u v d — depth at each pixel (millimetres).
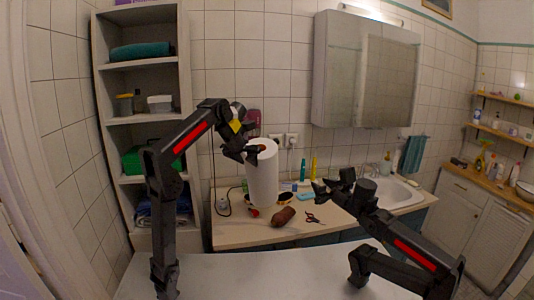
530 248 928
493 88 1267
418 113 1407
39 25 355
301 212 1020
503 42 1057
